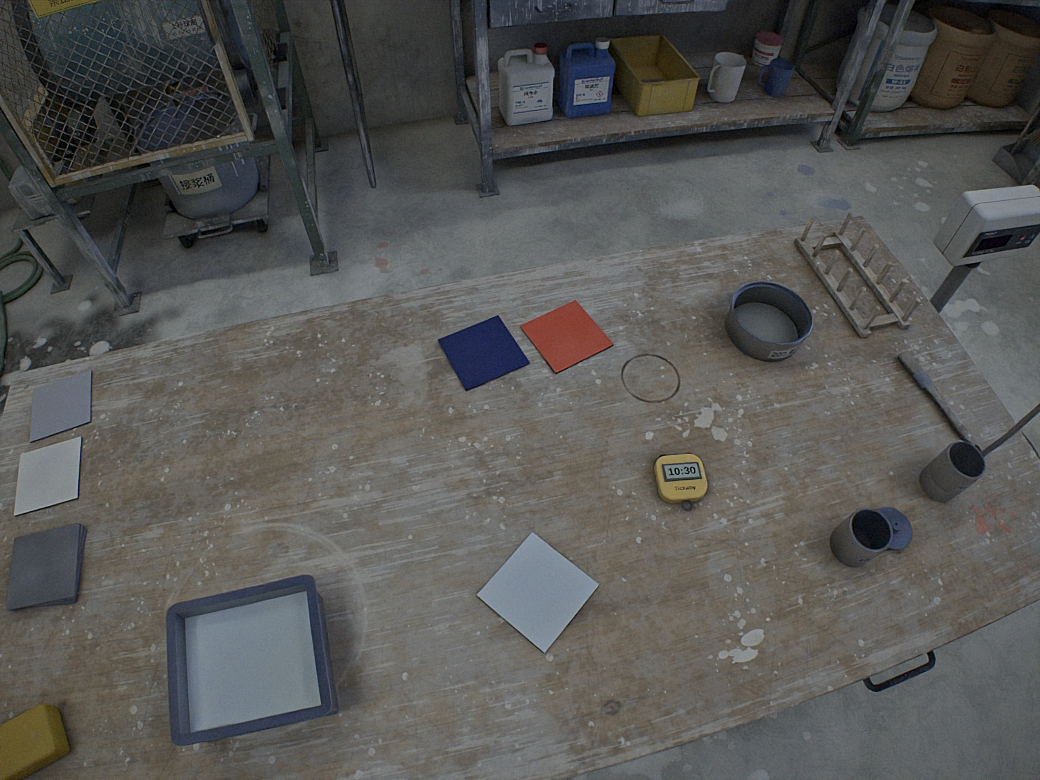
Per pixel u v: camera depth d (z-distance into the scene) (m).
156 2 1.480
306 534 0.742
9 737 0.564
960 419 0.818
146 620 0.679
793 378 0.862
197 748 0.601
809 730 1.321
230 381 0.873
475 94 2.466
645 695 0.633
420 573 0.714
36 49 1.326
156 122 2.061
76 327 2.056
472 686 0.642
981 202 1.100
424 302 0.951
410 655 0.661
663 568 0.713
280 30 2.150
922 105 2.670
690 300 0.948
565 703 0.631
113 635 0.667
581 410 0.838
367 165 2.012
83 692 0.628
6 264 2.248
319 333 0.920
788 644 0.657
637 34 2.588
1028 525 0.722
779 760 1.288
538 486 0.775
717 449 0.800
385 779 0.589
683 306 0.941
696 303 0.944
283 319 0.937
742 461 0.790
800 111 2.410
